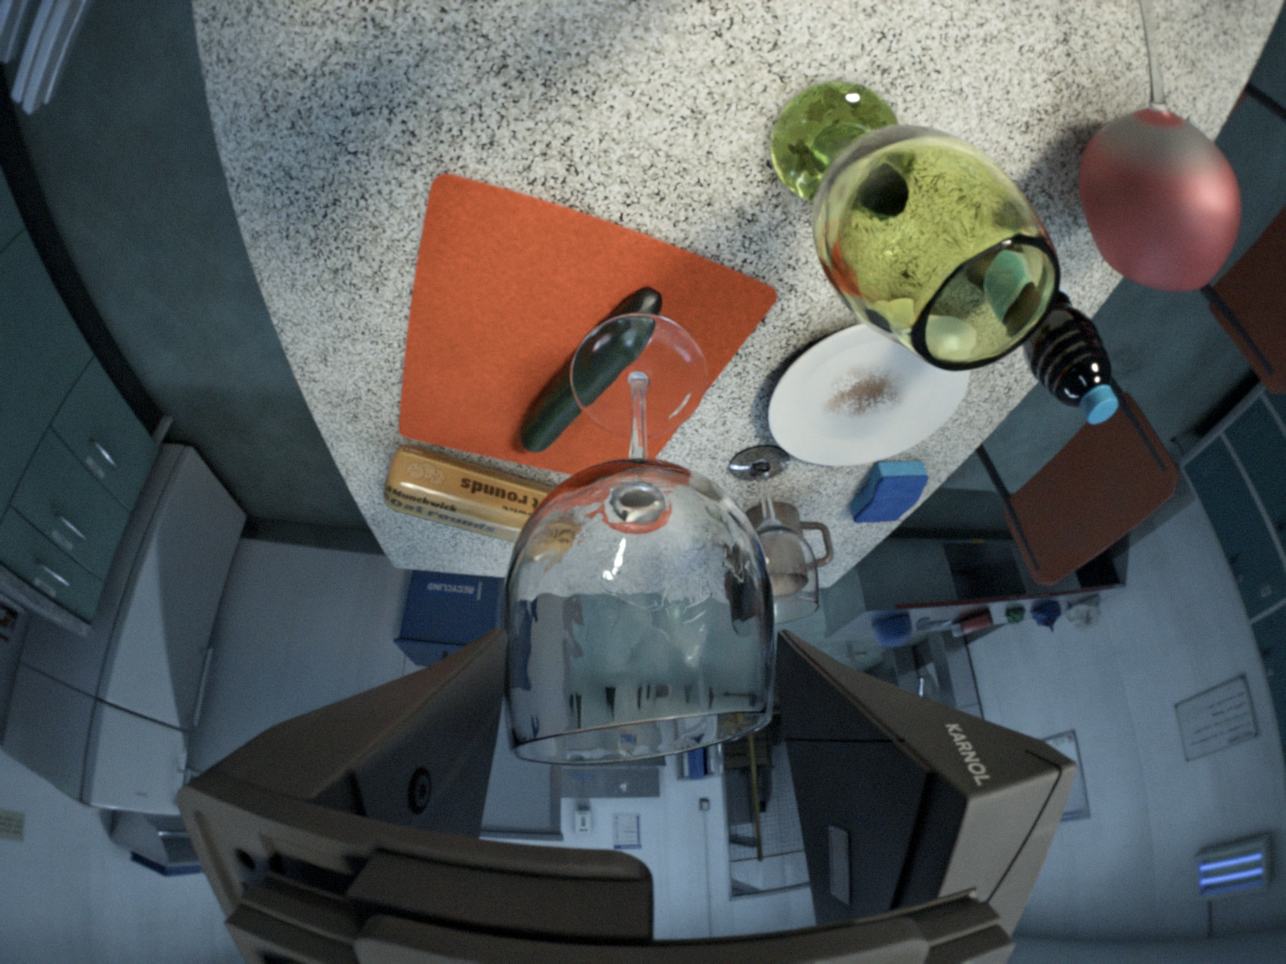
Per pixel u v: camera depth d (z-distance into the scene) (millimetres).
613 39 216
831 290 366
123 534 1249
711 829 4051
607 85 240
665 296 368
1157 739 1794
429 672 89
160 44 482
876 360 418
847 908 66
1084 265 321
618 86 241
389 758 62
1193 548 1825
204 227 884
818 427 493
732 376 443
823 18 202
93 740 845
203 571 1599
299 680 1711
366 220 295
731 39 217
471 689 96
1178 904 1160
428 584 1697
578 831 3782
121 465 1141
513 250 327
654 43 219
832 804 80
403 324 375
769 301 372
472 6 191
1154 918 1262
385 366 411
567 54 222
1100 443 660
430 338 386
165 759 1176
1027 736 57
